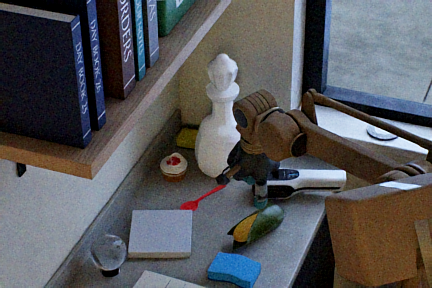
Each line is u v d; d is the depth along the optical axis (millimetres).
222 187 2452
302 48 2523
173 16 2000
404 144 2470
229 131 2421
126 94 1813
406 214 1384
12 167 1870
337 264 1476
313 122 1963
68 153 1682
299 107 2605
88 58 1650
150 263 2243
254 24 2435
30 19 1574
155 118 2510
